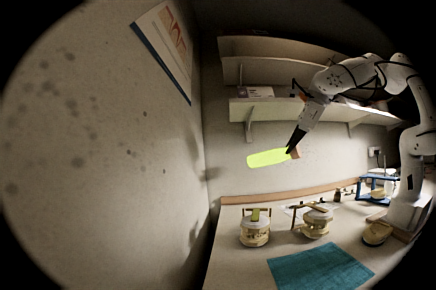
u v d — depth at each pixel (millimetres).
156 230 151
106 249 61
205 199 529
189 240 263
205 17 534
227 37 425
